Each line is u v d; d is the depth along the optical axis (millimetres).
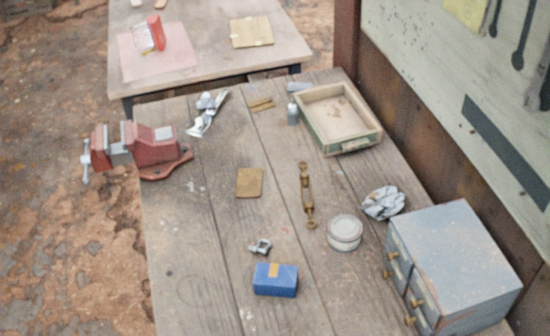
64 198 2516
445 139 1184
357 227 1140
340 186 1303
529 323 950
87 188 2562
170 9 2279
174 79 1826
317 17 3819
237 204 1275
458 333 939
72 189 2562
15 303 2044
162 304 1066
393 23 1269
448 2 981
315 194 1287
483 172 1004
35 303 2044
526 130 831
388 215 1196
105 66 3465
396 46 1286
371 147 1406
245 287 1091
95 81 3327
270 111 1553
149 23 1908
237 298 1071
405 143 1423
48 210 2457
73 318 1988
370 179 1314
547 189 801
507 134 892
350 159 1374
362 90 1672
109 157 1334
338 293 1067
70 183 2597
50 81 3378
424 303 916
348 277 1095
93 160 1306
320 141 1374
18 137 2925
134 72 1882
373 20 1390
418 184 1290
